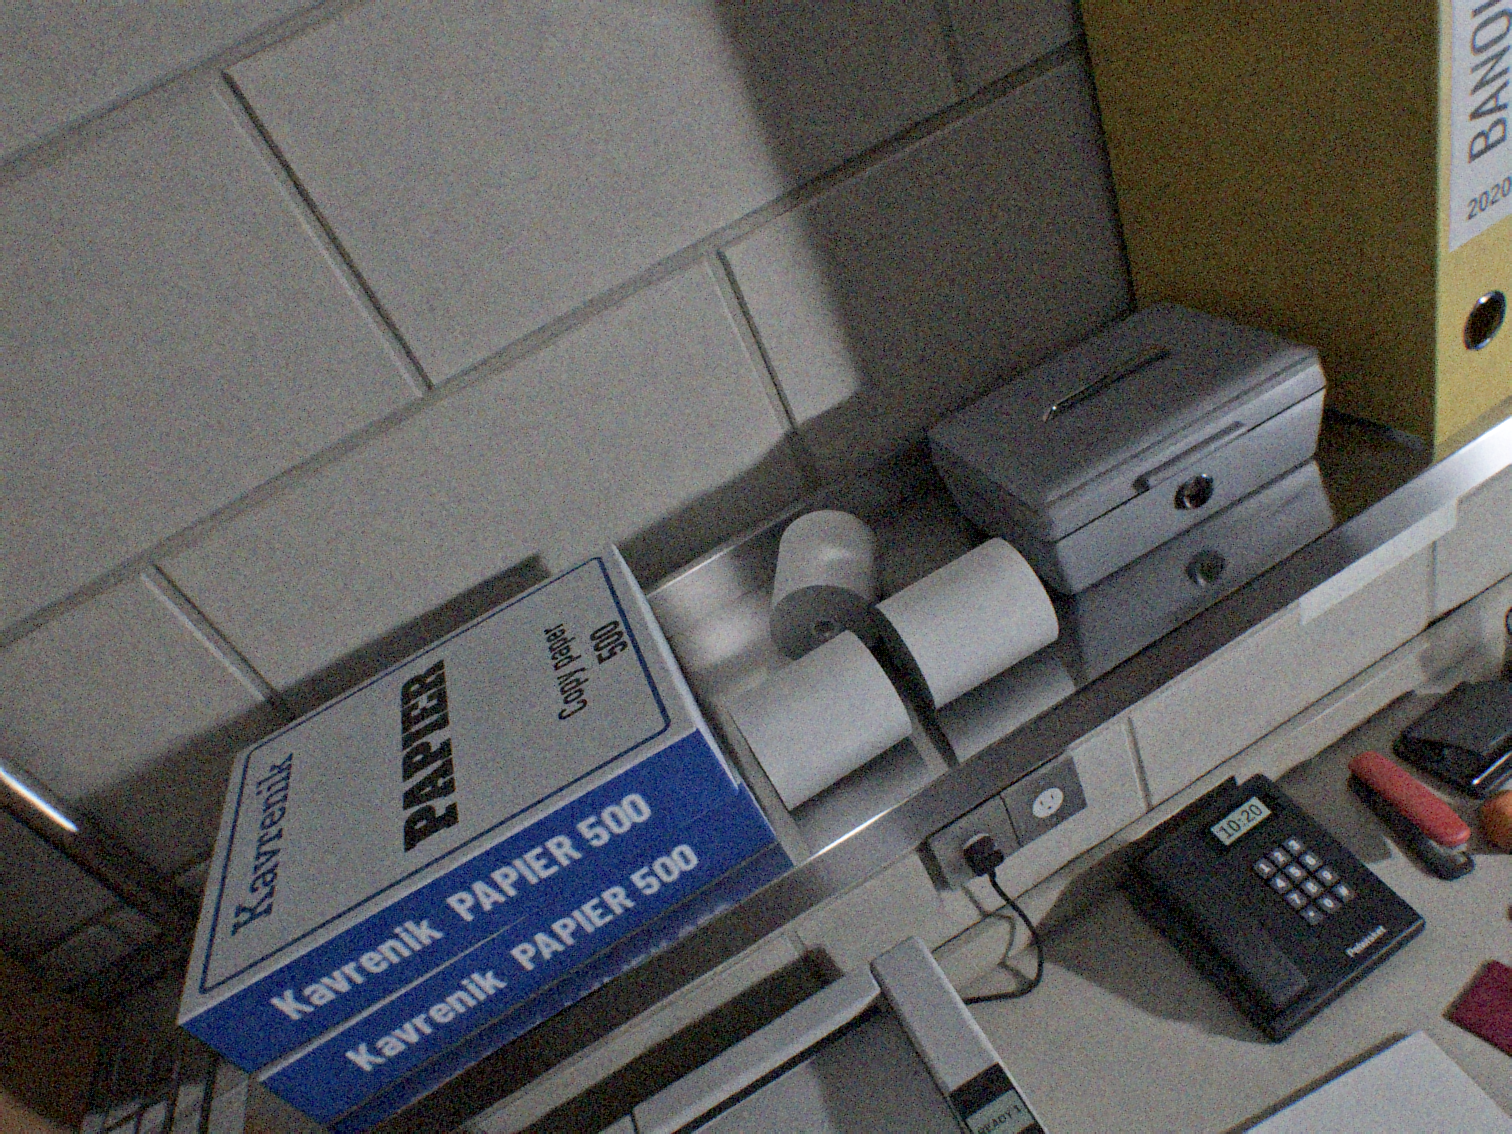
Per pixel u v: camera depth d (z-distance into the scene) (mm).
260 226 526
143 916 688
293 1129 507
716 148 591
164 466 562
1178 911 963
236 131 503
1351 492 560
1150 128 617
